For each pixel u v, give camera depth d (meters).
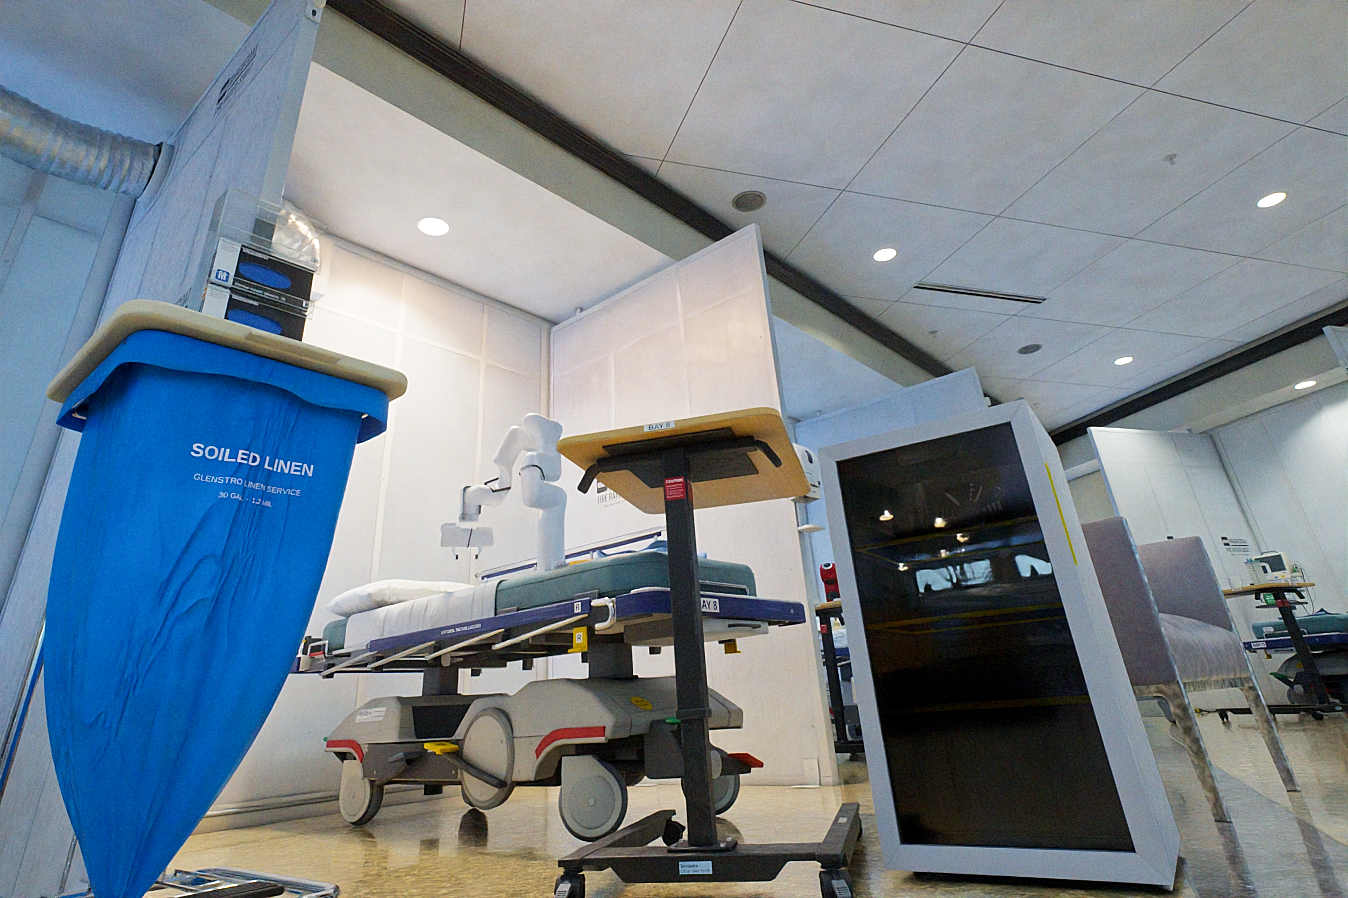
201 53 3.069
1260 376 7.711
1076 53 4.089
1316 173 5.217
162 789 1.038
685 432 1.681
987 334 7.264
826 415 7.186
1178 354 8.007
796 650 3.302
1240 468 8.273
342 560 3.641
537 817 2.661
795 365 6.266
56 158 2.935
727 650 2.638
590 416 4.721
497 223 4.242
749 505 3.710
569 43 3.832
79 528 1.167
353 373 1.308
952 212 5.381
